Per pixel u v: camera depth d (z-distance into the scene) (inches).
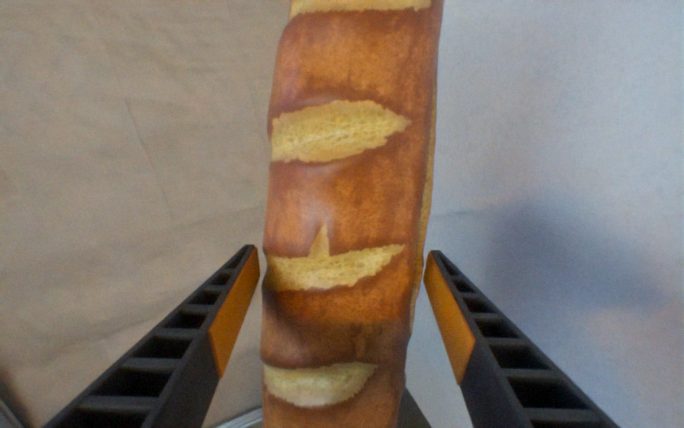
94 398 2.56
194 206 20.40
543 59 8.04
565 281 9.14
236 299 4.12
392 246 4.15
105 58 16.68
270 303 4.85
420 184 4.15
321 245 4.12
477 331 3.38
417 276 5.32
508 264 11.21
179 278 21.28
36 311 19.15
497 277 11.96
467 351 3.44
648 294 7.14
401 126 3.81
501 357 3.33
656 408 7.63
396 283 4.30
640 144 6.55
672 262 6.55
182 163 19.51
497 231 11.30
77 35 16.10
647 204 6.71
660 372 7.33
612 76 6.71
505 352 3.29
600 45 6.77
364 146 3.73
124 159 18.31
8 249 17.76
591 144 7.47
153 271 20.88
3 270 17.94
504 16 8.79
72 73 16.33
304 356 4.51
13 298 18.72
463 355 3.54
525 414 2.53
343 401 4.57
